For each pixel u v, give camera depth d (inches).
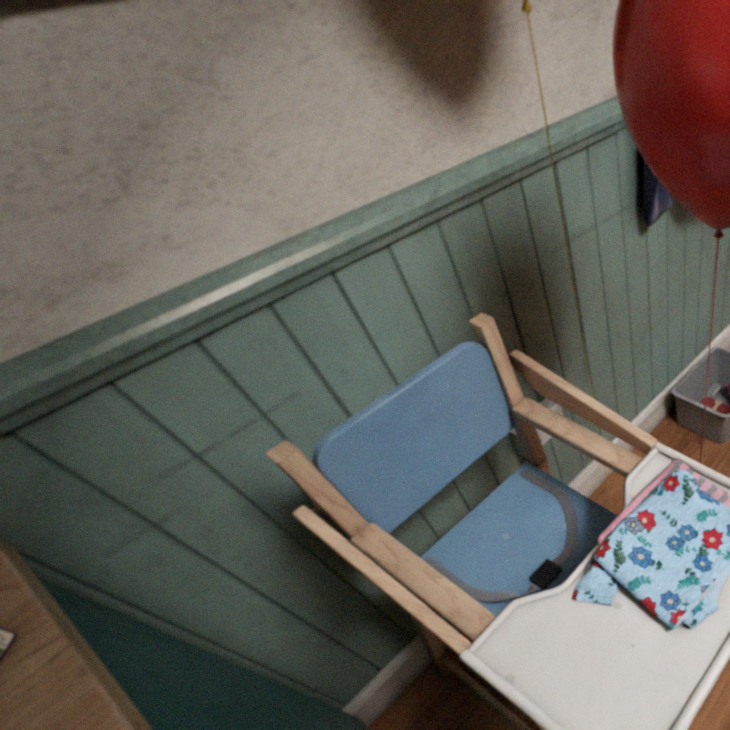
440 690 50.99
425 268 32.86
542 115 34.97
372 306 31.07
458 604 26.31
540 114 34.81
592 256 45.98
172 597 29.01
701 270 64.78
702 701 22.60
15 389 19.95
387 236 29.50
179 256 22.68
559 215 40.42
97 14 17.97
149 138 20.33
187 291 23.16
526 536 36.32
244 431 28.21
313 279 27.34
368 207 28.08
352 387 32.37
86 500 23.83
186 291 23.13
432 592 26.73
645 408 69.20
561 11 32.66
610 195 44.32
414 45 26.61
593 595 25.84
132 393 23.46
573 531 36.51
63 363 20.77
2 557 20.84
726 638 24.61
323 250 26.78
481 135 31.94
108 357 21.73
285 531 33.16
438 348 36.52
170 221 21.92
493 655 24.13
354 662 44.03
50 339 20.56
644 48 17.65
